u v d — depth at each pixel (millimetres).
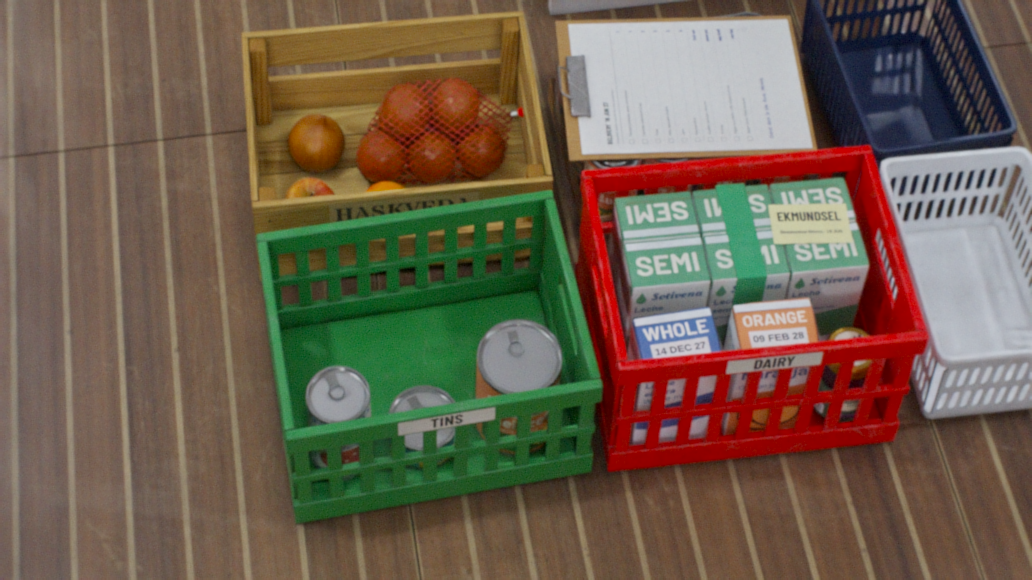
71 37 2606
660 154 2377
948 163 2387
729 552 2189
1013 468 2272
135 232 2417
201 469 2222
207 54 2599
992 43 2677
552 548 2182
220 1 2658
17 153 2484
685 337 2143
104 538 2164
